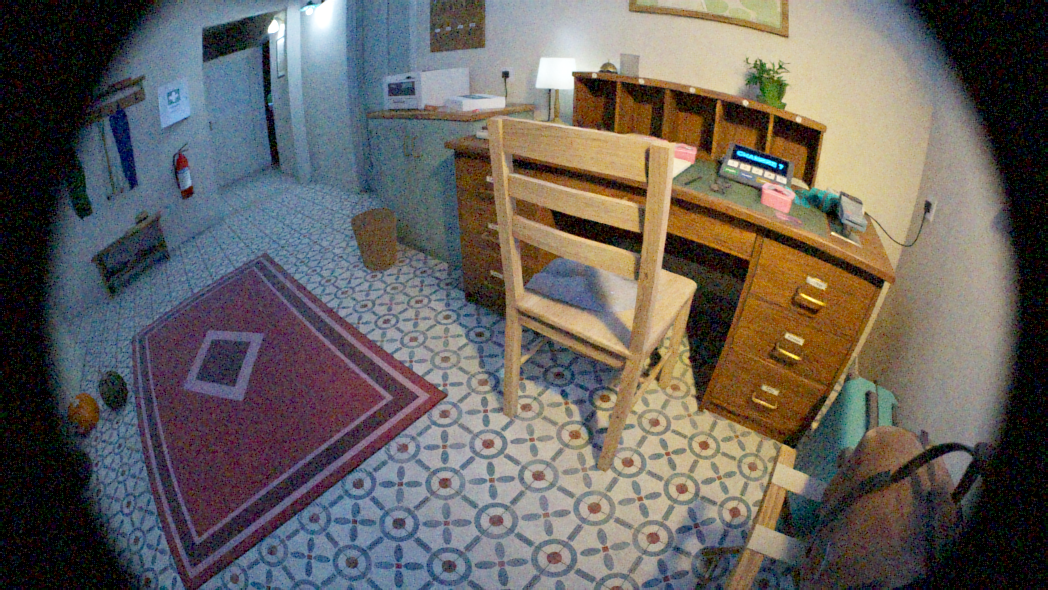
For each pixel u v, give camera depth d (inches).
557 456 47.78
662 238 28.84
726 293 68.59
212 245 102.38
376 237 79.34
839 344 35.30
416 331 67.70
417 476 44.61
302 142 140.60
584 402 55.21
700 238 42.26
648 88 58.23
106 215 71.67
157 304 73.50
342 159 129.12
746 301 41.63
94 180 62.36
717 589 30.95
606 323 40.47
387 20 88.76
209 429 45.08
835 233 33.13
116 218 76.31
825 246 31.54
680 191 39.69
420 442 48.94
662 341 65.93
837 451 25.12
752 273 39.77
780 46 40.99
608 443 43.27
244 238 104.36
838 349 35.58
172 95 76.34
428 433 50.24
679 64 53.56
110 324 64.50
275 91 145.85
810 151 46.09
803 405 41.39
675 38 51.26
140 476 33.47
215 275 85.26
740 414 49.51
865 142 39.28
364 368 59.46
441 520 39.86
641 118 61.95
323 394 54.31
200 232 114.21
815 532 15.95
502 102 68.36
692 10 45.99
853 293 32.06
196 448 41.47
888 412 25.77
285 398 52.82
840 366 36.13
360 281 81.12
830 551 12.31
